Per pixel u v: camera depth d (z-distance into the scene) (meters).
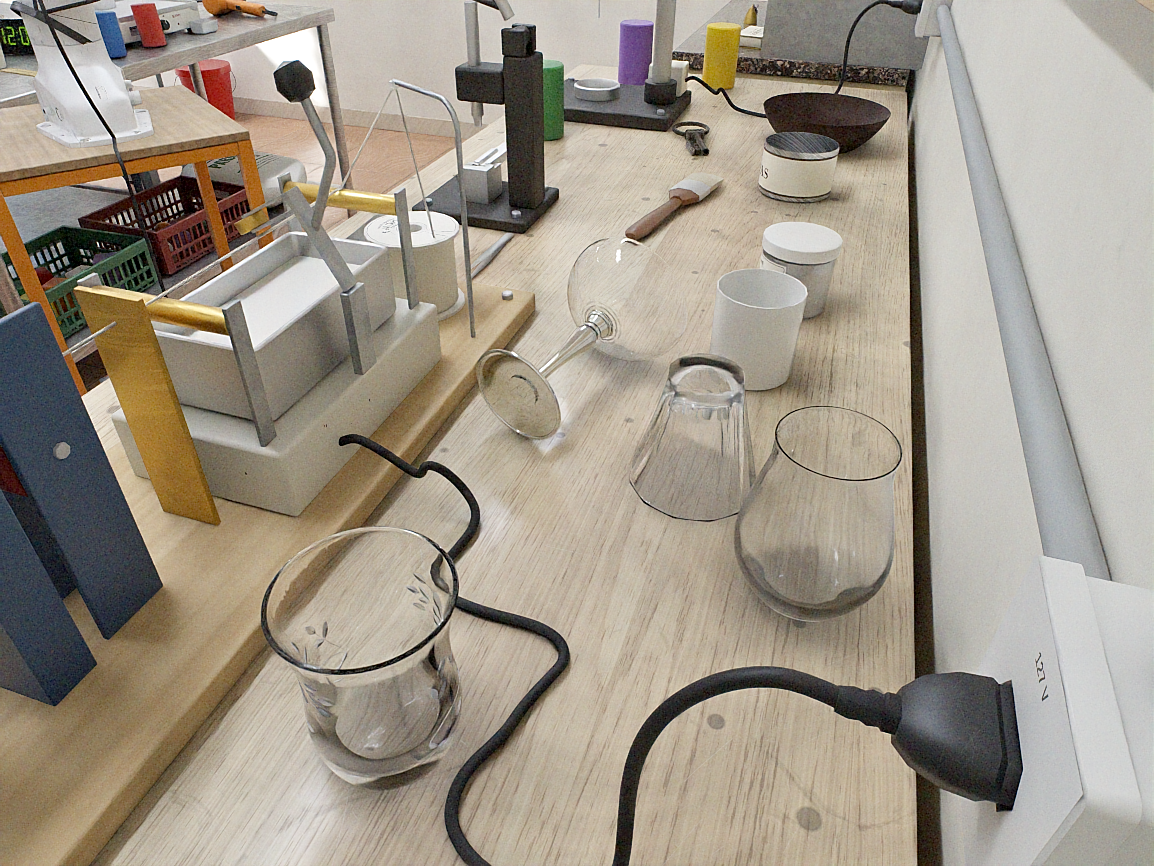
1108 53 0.379
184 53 2.115
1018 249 0.473
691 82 1.464
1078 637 0.193
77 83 1.244
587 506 0.522
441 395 0.593
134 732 0.367
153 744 0.362
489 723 0.393
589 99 1.267
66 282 2.018
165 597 0.432
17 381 0.332
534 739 0.386
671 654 0.428
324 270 0.573
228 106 4.295
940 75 1.120
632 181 1.029
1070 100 0.428
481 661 0.422
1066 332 0.356
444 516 0.513
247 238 2.596
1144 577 0.239
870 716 0.214
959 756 0.200
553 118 1.147
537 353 0.679
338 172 3.719
